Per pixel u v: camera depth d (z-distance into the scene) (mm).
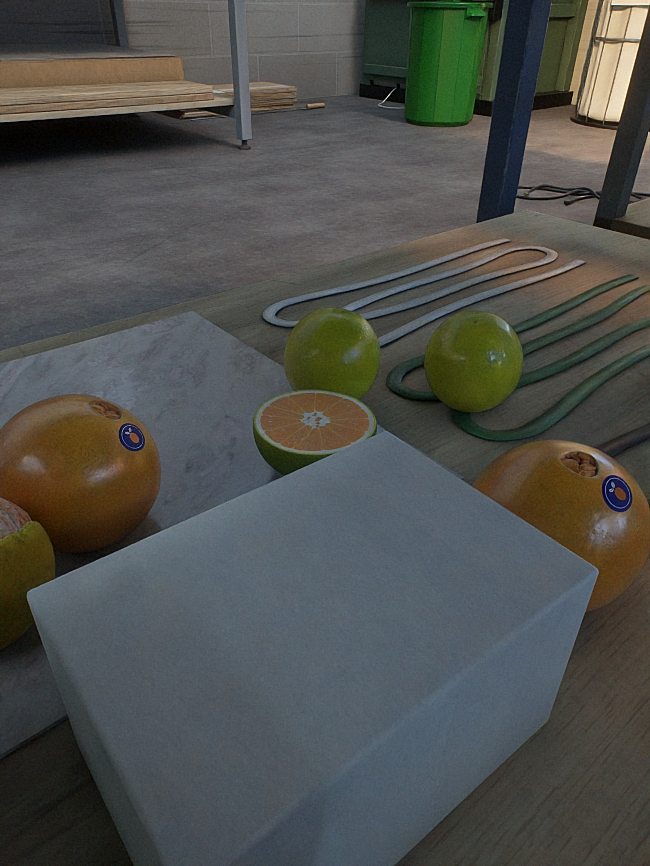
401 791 197
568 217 1576
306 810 159
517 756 260
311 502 249
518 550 229
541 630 212
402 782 194
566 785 251
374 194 1742
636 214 933
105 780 201
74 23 2563
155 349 549
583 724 272
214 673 185
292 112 2958
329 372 431
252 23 3017
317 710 176
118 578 215
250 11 2987
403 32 3107
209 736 170
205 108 2298
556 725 272
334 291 667
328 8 3233
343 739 170
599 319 616
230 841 149
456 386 438
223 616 202
